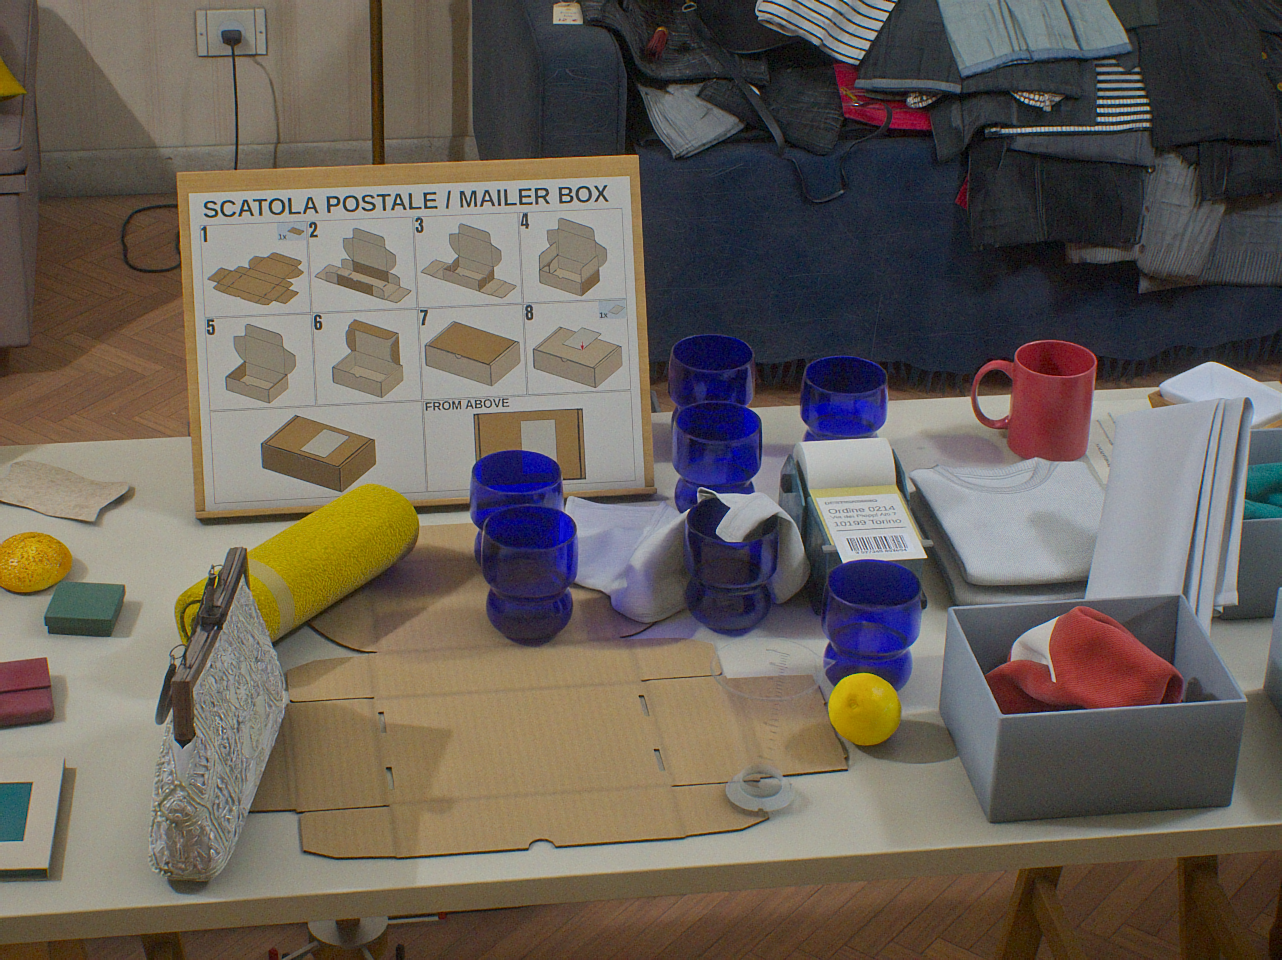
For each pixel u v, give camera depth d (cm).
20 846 227.0
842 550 256.7
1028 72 434.4
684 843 231.2
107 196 519.8
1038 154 437.4
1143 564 255.8
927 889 348.6
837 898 346.8
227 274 273.4
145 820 232.4
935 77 435.2
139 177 519.2
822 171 436.6
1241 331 459.4
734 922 342.3
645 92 437.4
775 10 433.2
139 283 489.0
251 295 273.8
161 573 265.3
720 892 347.3
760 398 457.7
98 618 254.7
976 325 451.7
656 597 259.5
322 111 519.3
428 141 524.3
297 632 257.1
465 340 276.7
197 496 273.5
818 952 337.8
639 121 440.8
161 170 519.2
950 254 445.9
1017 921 321.3
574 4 439.5
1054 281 450.7
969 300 449.4
